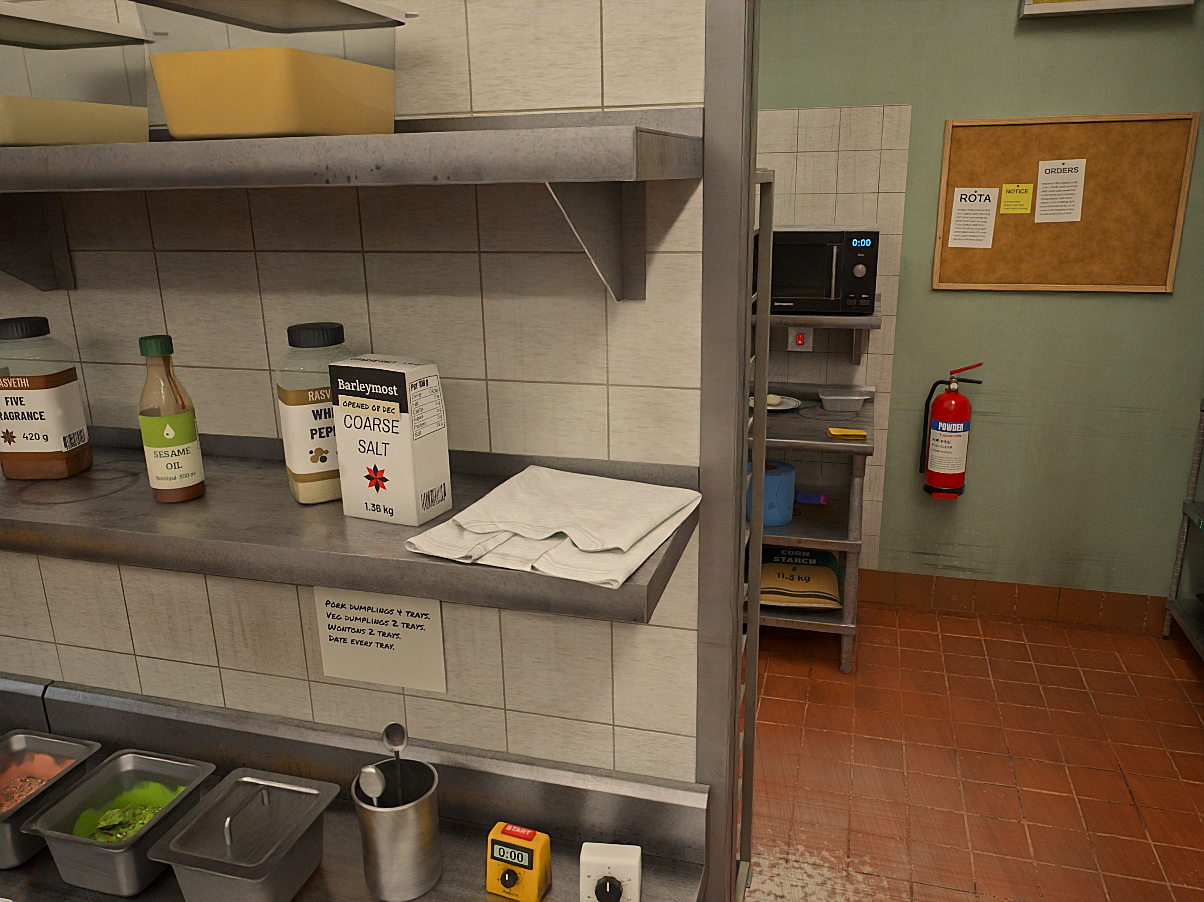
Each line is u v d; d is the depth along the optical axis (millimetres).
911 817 2594
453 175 738
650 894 1137
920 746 2912
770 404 3556
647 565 869
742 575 1182
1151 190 3169
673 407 1056
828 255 3138
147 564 985
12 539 1032
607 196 944
